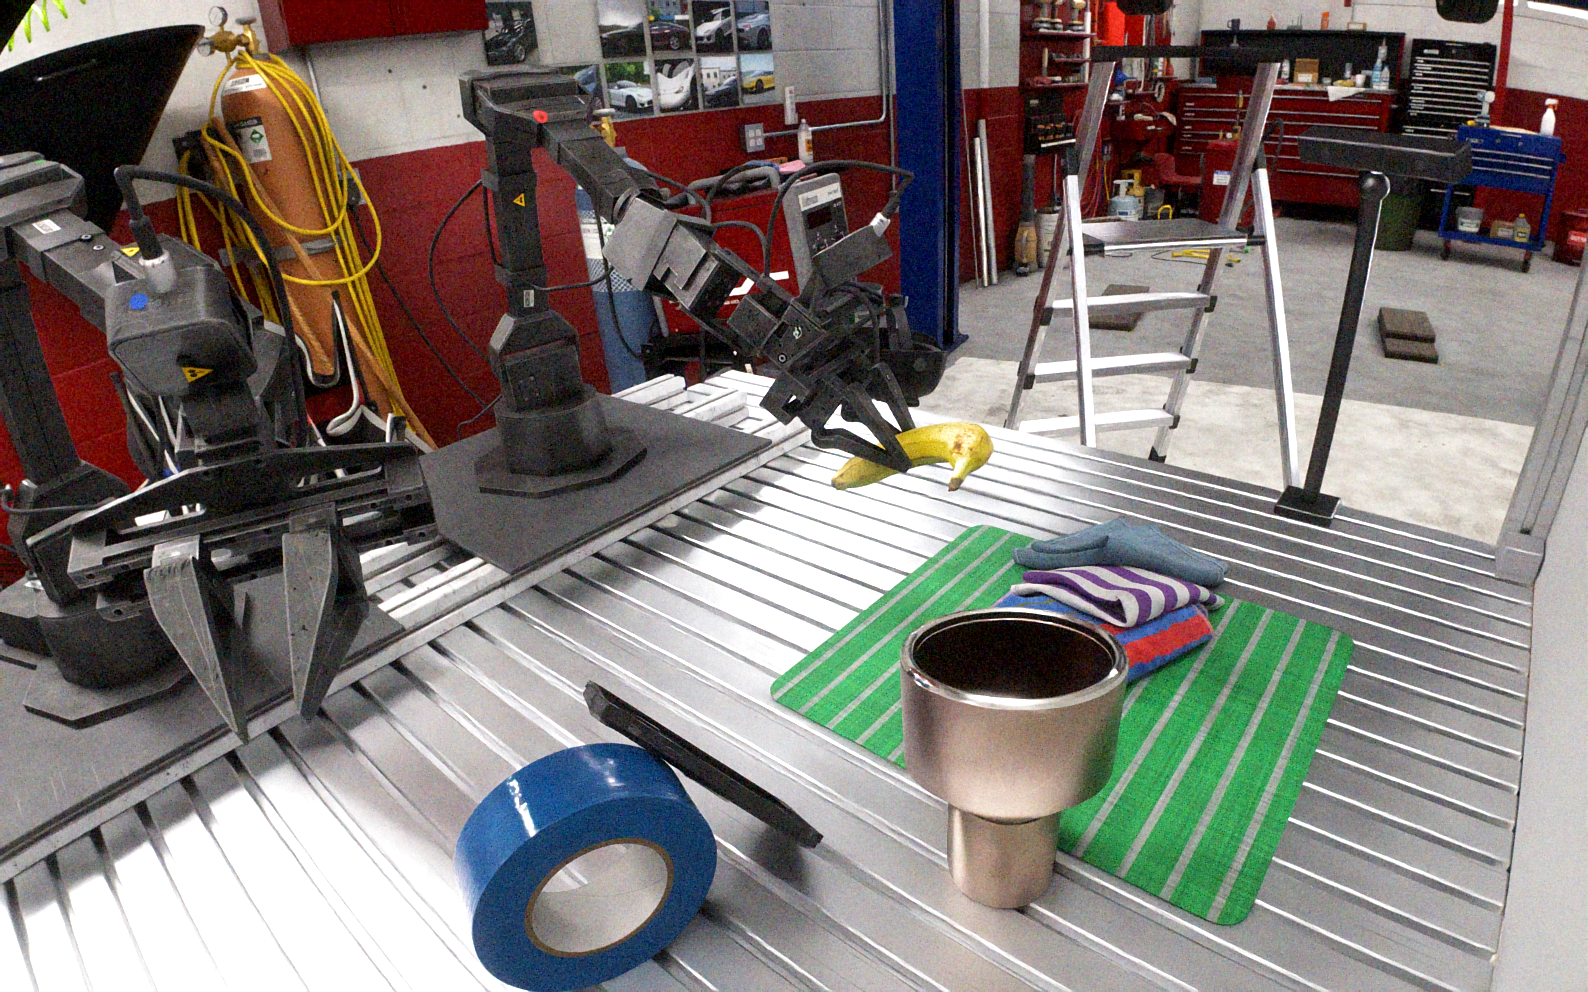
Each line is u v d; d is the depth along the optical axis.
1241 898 0.477
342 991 0.458
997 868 0.470
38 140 1.320
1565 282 4.964
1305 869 0.491
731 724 0.649
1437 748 0.566
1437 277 5.059
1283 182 6.885
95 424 2.075
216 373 0.311
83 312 0.418
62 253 0.420
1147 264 5.575
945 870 0.518
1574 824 0.375
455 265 2.783
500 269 0.871
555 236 3.047
